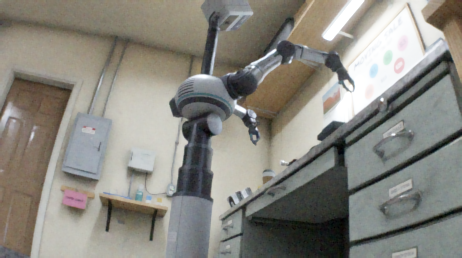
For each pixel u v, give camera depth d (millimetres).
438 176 560
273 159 3415
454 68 590
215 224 3015
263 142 3583
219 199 3140
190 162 1195
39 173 2723
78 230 2549
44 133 2908
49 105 3048
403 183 656
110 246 2594
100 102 3154
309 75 2950
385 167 733
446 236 497
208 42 1489
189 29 3390
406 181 648
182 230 1054
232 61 3834
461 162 508
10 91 2928
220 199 3143
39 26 3261
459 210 549
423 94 649
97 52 3386
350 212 826
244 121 1801
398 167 700
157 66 3564
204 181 1165
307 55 1401
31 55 3078
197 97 1267
